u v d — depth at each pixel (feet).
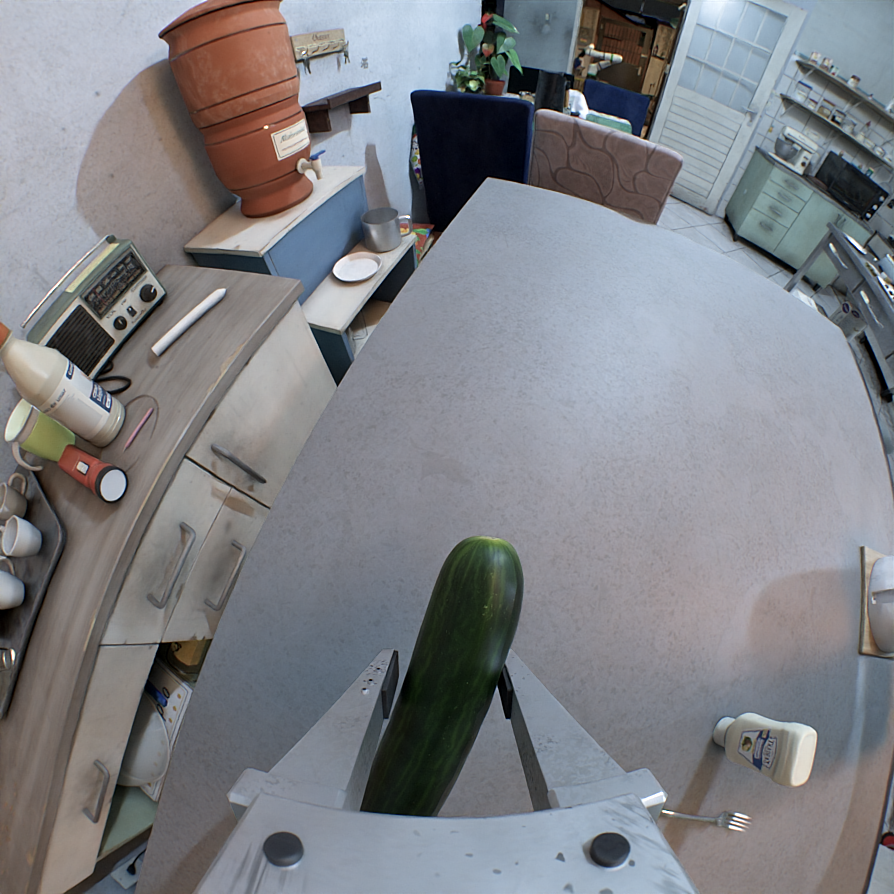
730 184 6.703
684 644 1.106
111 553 1.001
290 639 1.167
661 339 1.811
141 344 1.497
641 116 4.579
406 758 0.327
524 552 1.318
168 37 0.702
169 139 1.370
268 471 2.000
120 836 0.822
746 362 1.760
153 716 1.686
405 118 3.730
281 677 1.096
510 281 1.999
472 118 2.824
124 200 1.337
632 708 1.012
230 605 1.213
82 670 0.784
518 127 2.736
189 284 1.700
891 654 0.793
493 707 1.058
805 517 1.294
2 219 0.669
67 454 1.056
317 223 2.193
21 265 0.887
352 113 2.791
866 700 0.743
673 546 1.296
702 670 1.043
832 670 0.893
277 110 1.369
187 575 1.485
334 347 2.573
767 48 2.734
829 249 3.249
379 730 0.306
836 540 1.210
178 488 1.310
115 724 0.941
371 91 2.438
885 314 2.173
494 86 4.446
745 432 1.534
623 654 1.117
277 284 1.617
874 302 2.362
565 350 1.754
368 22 2.051
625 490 1.417
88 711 0.793
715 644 1.086
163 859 0.577
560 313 1.878
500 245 2.180
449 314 1.869
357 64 2.387
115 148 1.070
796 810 0.578
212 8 0.634
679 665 1.069
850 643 0.930
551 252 2.155
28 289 0.986
